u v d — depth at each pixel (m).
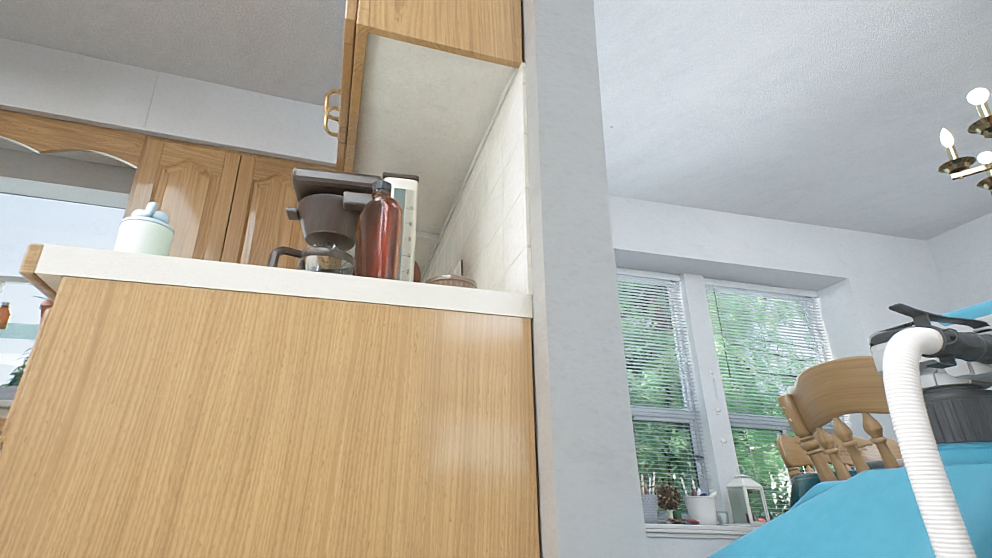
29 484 0.627
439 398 0.780
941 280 4.001
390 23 1.008
